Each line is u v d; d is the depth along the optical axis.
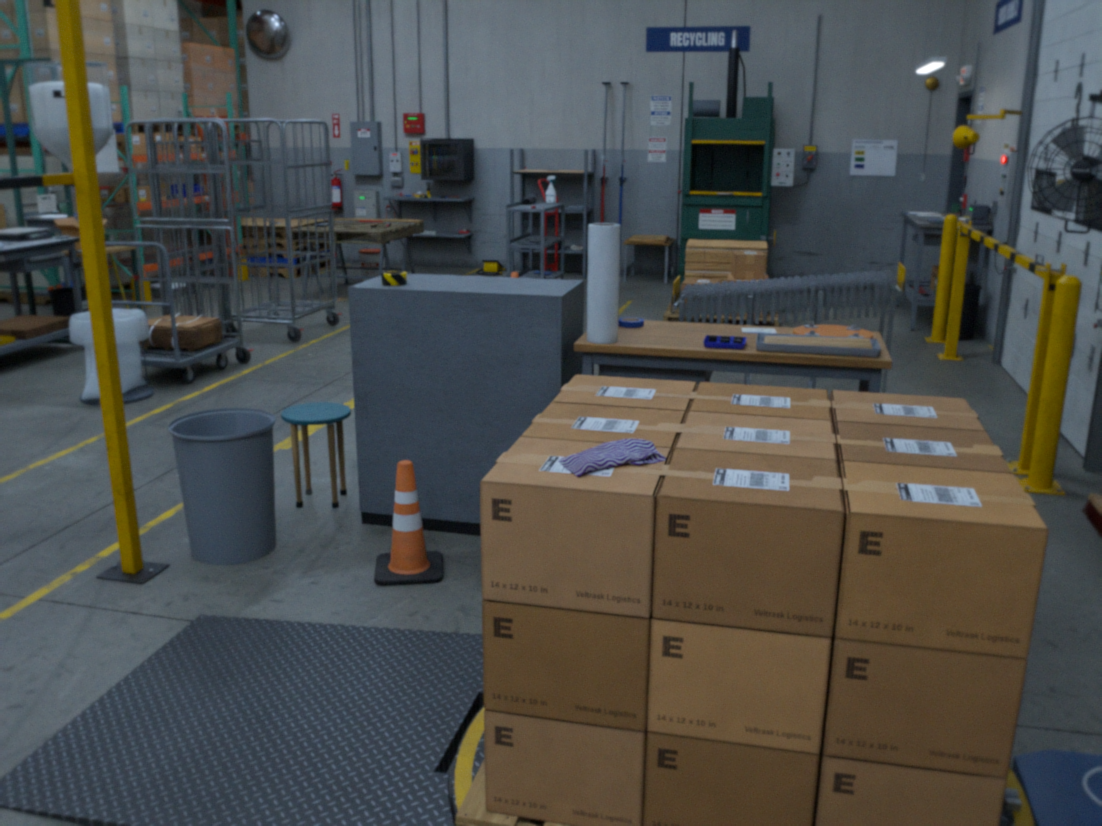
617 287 3.819
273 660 3.209
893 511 1.865
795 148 11.347
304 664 3.173
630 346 3.813
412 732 2.767
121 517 3.814
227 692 3.026
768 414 2.504
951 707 1.922
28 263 7.191
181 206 7.398
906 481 2.026
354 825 2.387
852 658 1.942
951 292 7.636
